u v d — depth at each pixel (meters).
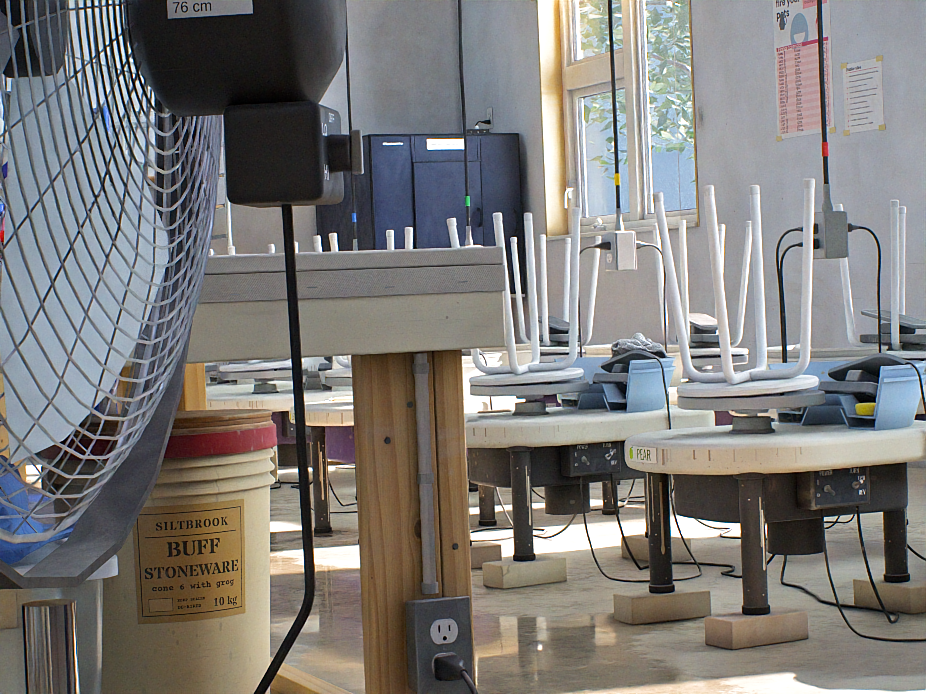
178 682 2.690
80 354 1.653
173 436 2.663
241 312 2.318
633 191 10.454
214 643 2.707
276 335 2.334
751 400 4.421
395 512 2.435
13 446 1.554
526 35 11.211
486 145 11.142
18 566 2.304
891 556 4.713
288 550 6.318
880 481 4.519
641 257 10.162
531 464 5.431
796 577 5.286
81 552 1.615
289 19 1.437
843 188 8.567
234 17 1.437
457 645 2.416
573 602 5.019
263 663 2.786
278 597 5.315
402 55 11.902
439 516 2.459
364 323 2.376
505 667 4.182
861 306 8.491
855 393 4.632
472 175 11.097
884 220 8.318
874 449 4.387
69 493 2.708
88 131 1.370
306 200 1.472
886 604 4.698
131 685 2.691
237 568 2.726
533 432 5.328
